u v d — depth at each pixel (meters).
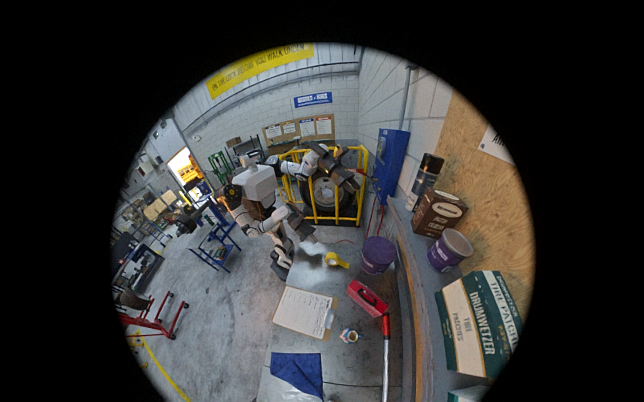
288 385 0.388
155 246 3.109
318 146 0.400
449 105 0.146
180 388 0.711
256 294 1.600
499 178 0.103
